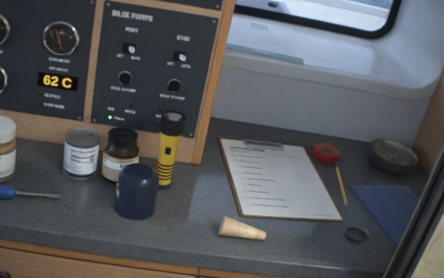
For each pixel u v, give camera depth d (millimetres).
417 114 1454
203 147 1188
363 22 2566
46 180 1046
